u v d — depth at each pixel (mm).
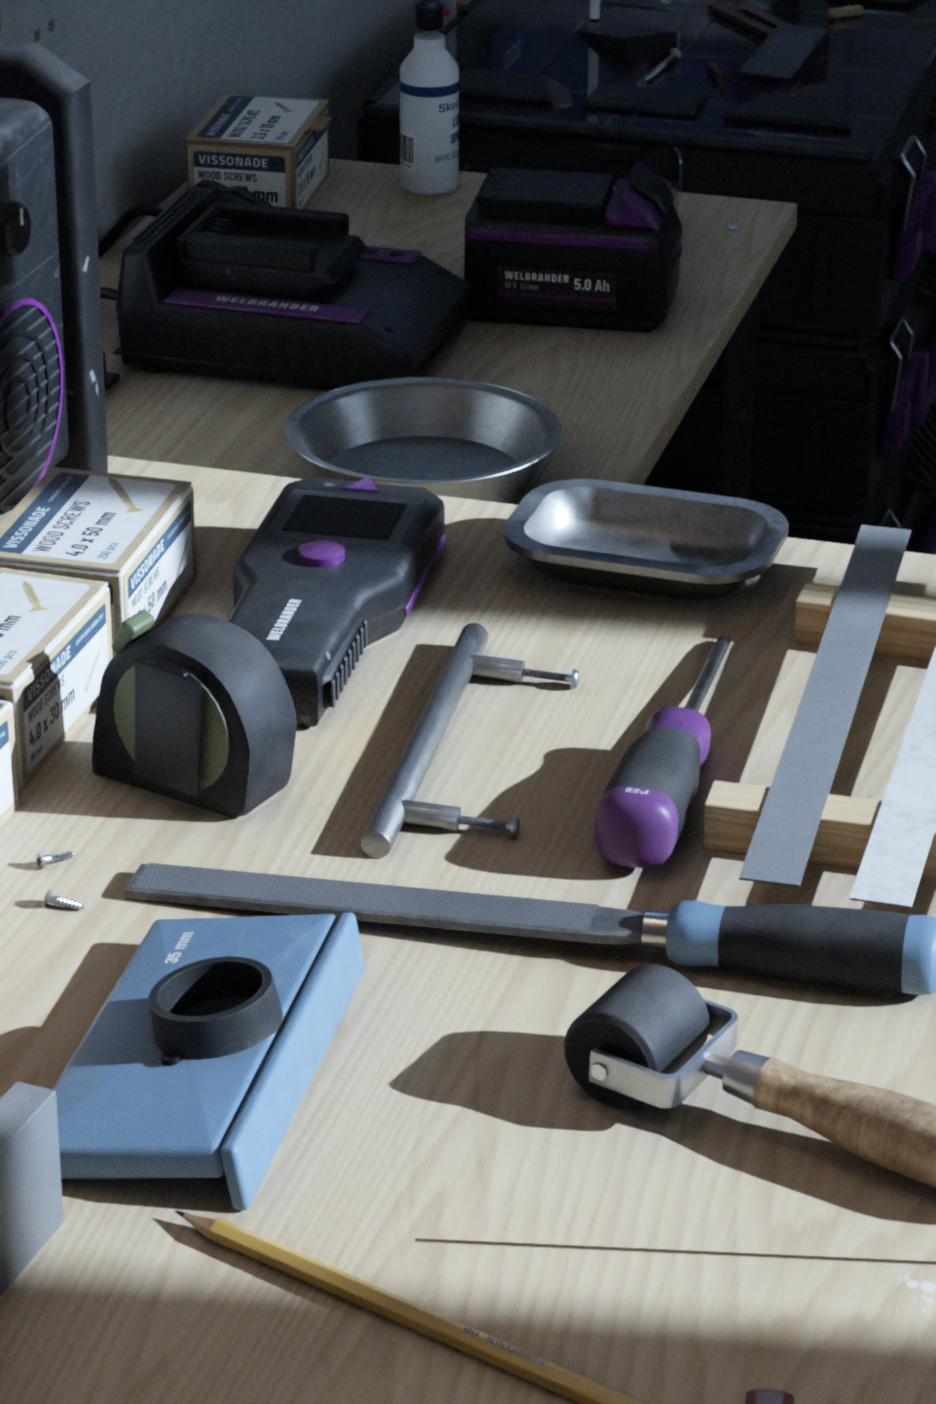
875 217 2302
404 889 1231
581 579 1476
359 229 2143
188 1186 1082
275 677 1288
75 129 1500
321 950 1169
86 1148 1073
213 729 1276
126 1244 1054
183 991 1140
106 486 1462
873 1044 1158
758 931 1184
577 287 1976
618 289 1973
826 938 1177
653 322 1978
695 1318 1023
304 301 1900
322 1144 1103
